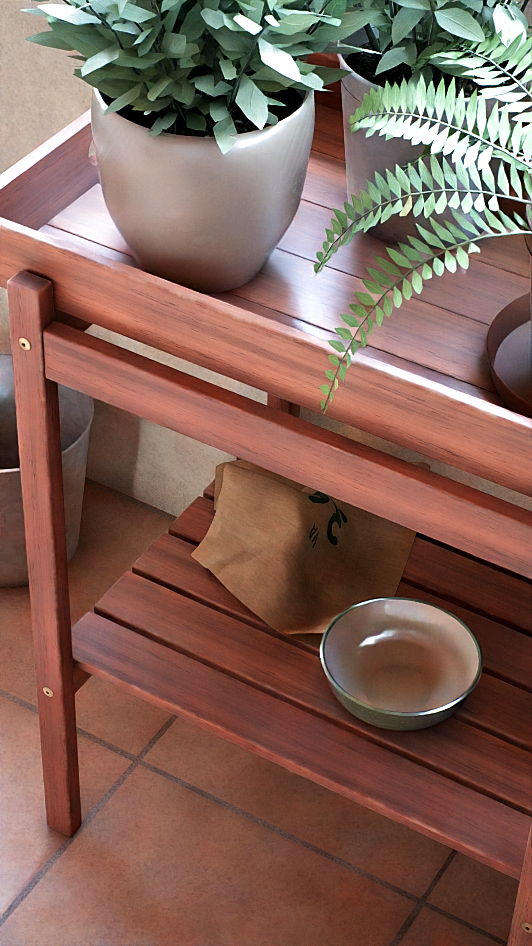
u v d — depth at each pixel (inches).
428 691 63.94
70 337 54.33
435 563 69.15
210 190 51.33
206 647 65.56
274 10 49.28
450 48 51.94
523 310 54.18
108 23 47.30
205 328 52.14
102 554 81.95
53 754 67.44
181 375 53.14
